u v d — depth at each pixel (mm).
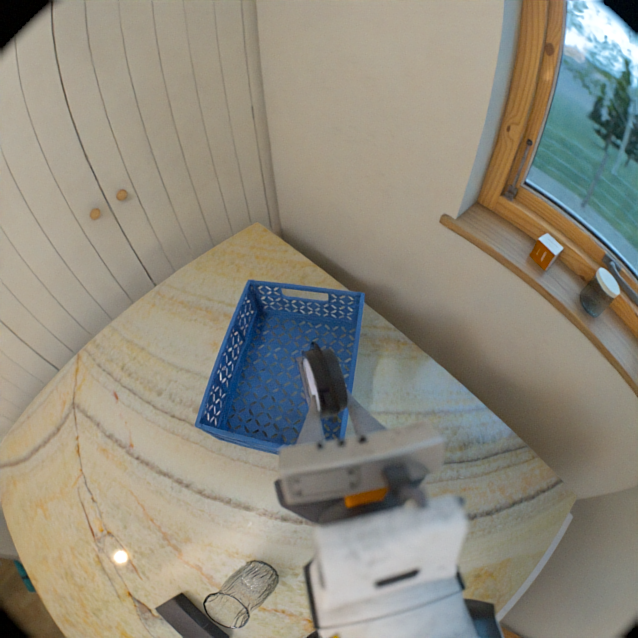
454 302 733
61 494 410
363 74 440
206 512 457
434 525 87
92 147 419
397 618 75
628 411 375
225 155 762
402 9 247
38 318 539
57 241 491
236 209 953
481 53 244
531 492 446
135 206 646
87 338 749
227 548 417
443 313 795
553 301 457
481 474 488
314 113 624
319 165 767
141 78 378
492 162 504
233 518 455
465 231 545
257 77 609
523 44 216
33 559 237
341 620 83
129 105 416
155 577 350
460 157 450
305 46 449
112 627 211
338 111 570
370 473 134
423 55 321
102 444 512
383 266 873
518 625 332
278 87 620
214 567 389
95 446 506
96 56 226
